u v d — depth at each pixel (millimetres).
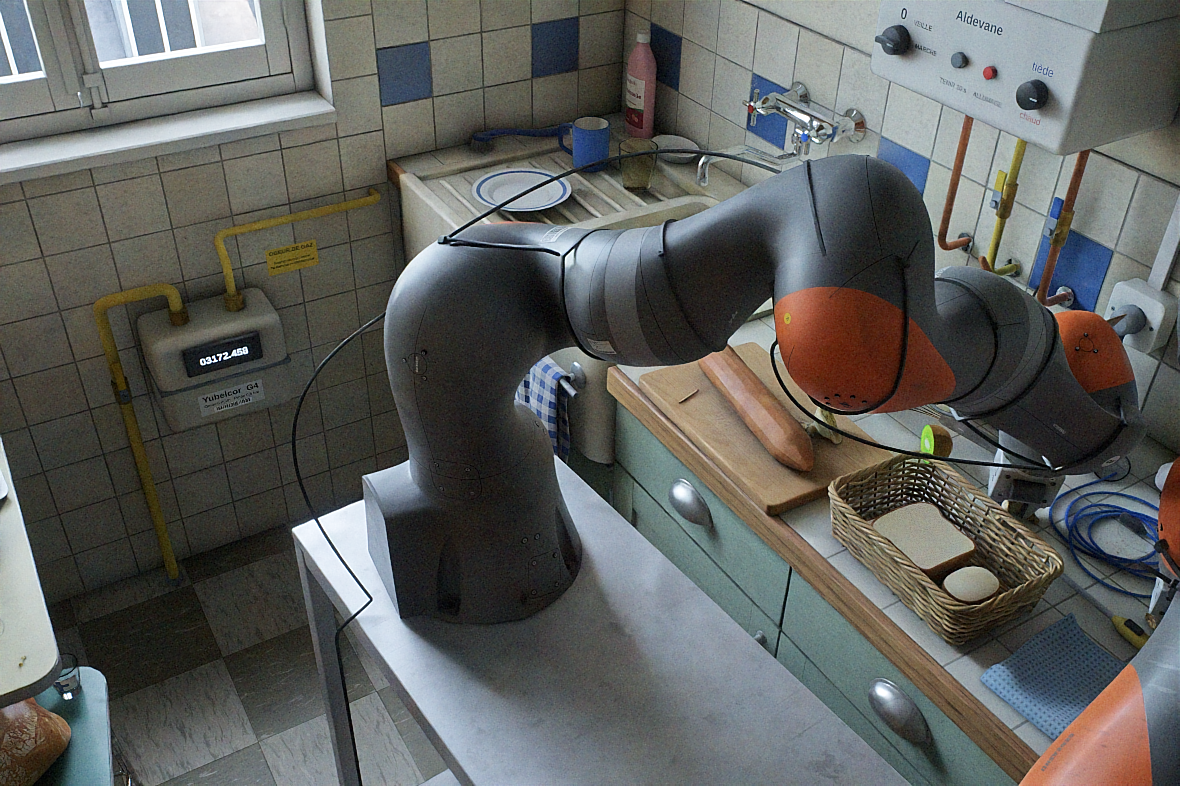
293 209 2283
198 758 2151
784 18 2019
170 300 2140
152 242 2163
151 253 2173
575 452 2010
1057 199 1509
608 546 1414
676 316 1000
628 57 2496
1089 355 1149
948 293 1020
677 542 1729
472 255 1119
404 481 1277
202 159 2130
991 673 1221
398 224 2441
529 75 2411
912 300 906
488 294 1098
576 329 1087
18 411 2198
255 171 2198
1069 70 1292
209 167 2145
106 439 2331
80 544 2430
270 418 2521
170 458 2437
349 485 2745
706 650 1276
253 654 2366
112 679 2304
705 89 2280
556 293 1118
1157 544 1047
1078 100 1298
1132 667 677
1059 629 1259
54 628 2415
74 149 2015
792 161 1995
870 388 913
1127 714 643
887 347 899
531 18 2343
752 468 1492
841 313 896
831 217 920
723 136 2273
